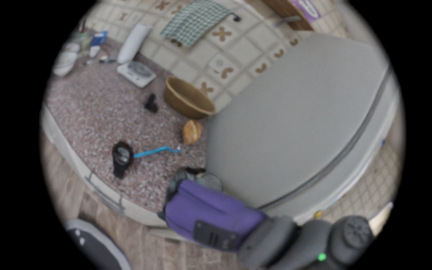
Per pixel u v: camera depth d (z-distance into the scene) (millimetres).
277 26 397
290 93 345
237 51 534
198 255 757
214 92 676
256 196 264
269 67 538
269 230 67
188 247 784
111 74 292
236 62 574
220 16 352
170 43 470
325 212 806
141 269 226
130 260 238
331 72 218
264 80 511
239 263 868
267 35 461
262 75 550
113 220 448
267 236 61
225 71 604
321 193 148
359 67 100
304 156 222
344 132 153
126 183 198
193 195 104
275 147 300
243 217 87
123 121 278
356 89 127
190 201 104
